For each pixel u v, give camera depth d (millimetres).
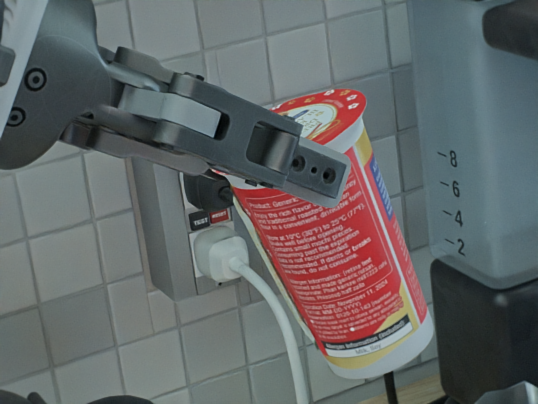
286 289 634
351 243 600
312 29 1078
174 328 1092
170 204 1016
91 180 1030
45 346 1047
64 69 503
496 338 982
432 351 1205
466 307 1005
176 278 1033
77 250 1039
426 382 1182
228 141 511
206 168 543
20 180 1006
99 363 1070
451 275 1016
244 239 1050
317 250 600
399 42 1114
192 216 1023
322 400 1172
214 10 1039
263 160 530
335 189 570
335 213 593
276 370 1141
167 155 541
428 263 1181
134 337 1078
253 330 1122
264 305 1121
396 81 1123
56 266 1035
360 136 598
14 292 1026
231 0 1043
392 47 1113
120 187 1042
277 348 1136
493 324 980
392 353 623
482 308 986
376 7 1099
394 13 1106
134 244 1058
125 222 1050
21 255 1021
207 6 1036
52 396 1061
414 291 626
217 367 1116
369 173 602
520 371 991
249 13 1052
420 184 1157
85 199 1032
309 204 590
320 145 570
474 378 1021
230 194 980
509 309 973
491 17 887
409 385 1181
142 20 1016
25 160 519
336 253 600
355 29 1095
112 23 1007
